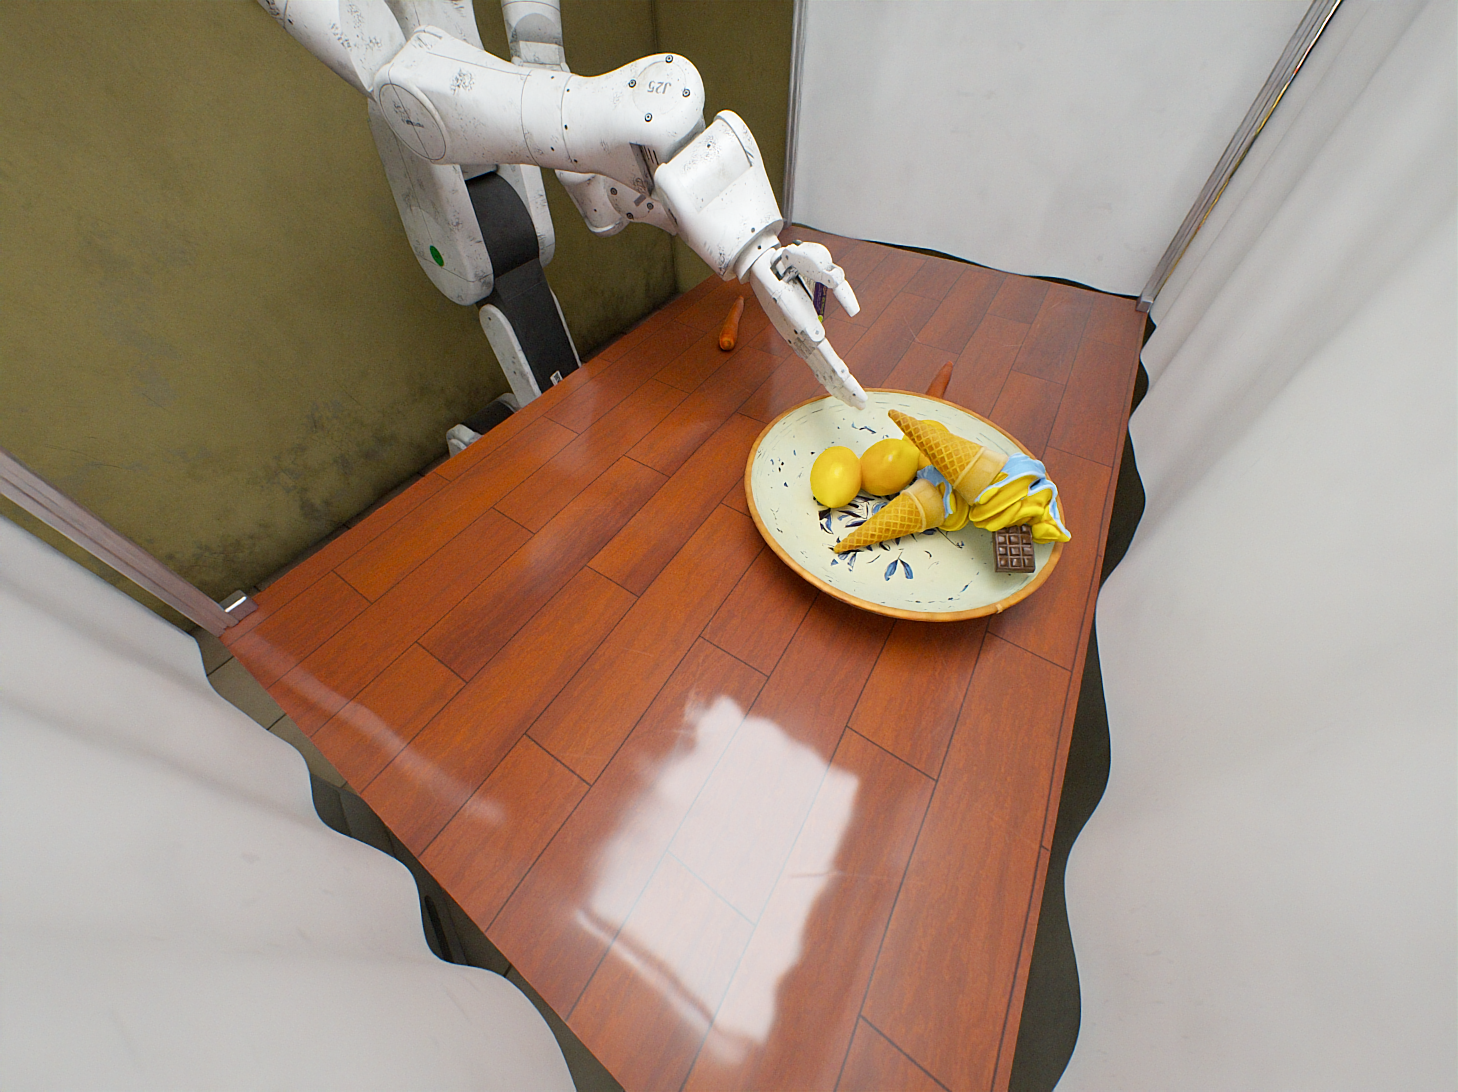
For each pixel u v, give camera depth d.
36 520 1.127
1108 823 0.333
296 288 1.360
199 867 0.197
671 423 0.681
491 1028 0.241
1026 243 0.913
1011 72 0.804
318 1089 0.135
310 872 0.255
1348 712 0.206
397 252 1.533
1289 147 0.552
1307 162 0.509
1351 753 0.192
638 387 0.736
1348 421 0.269
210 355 1.266
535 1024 0.290
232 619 0.486
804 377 0.744
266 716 1.288
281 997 0.151
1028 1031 0.593
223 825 0.218
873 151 0.960
